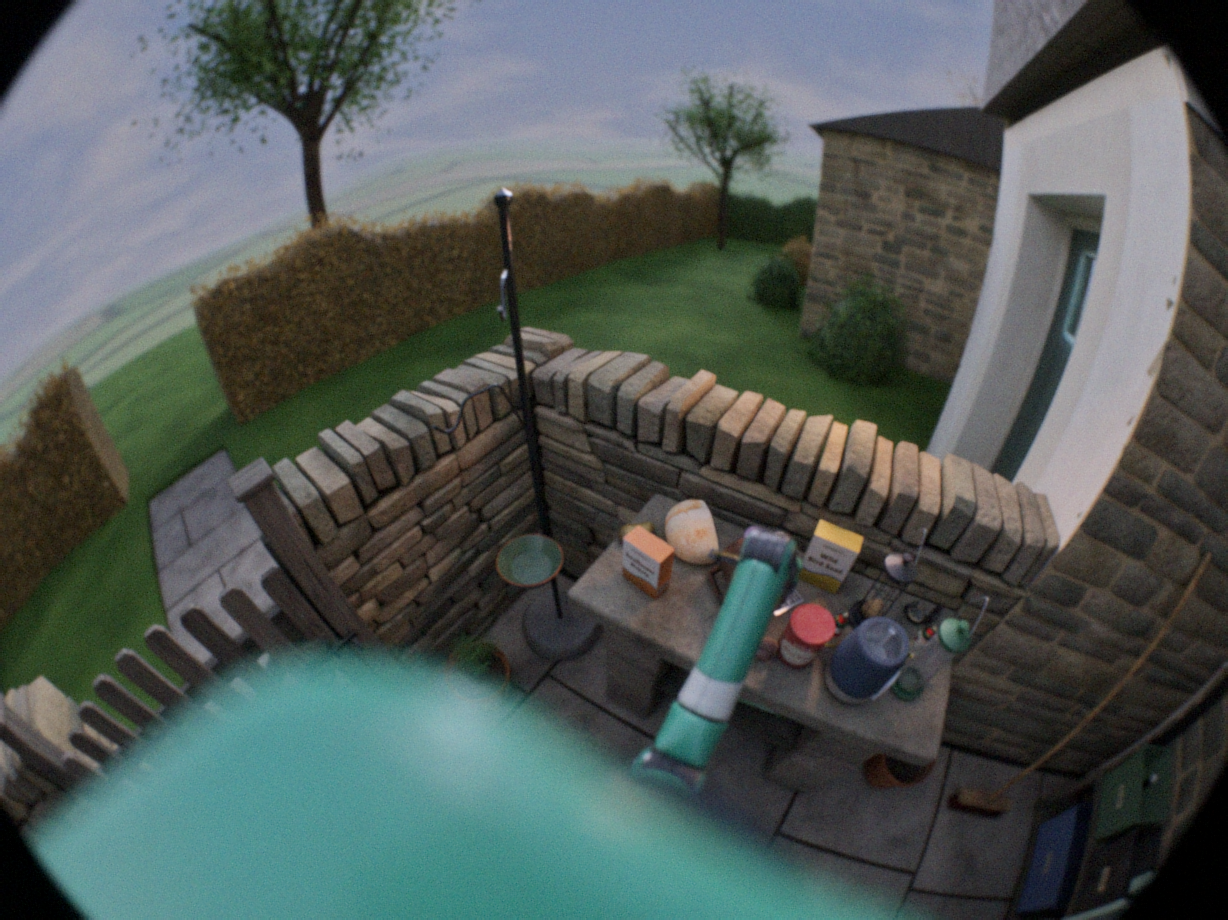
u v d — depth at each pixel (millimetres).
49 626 1025
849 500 978
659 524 1211
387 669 1188
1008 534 716
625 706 1449
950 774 984
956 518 807
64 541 1597
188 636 1484
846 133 2925
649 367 1369
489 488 1492
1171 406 297
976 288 2928
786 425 1104
